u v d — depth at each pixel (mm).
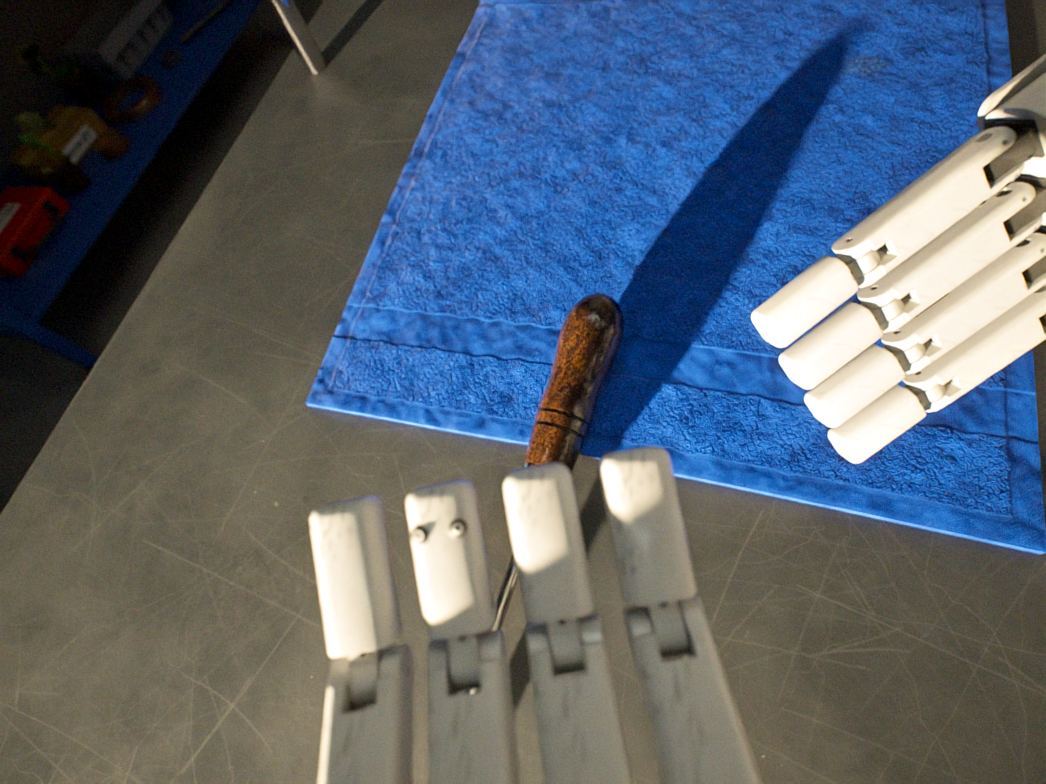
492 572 249
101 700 263
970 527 213
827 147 306
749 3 371
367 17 477
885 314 177
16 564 308
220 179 422
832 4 354
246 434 312
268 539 281
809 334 183
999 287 175
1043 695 191
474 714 99
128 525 303
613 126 349
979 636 202
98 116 1695
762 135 319
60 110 1704
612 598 234
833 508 229
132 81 1767
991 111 171
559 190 336
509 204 340
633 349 278
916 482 224
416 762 223
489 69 401
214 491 300
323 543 109
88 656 274
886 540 221
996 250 170
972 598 207
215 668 258
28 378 1635
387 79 431
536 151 354
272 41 2174
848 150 302
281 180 405
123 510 308
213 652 261
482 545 111
